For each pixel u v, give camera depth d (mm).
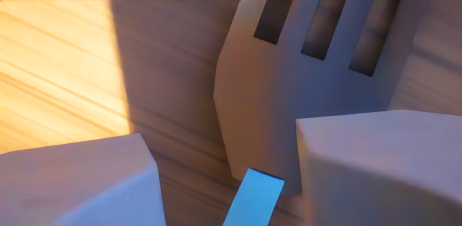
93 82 170
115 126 173
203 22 161
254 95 158
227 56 157
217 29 161
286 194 159
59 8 167
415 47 153
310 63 155
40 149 119
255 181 159
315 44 157
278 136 158
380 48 155
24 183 97
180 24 162
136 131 172
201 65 164
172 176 174
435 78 154
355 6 151
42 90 174
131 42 166
